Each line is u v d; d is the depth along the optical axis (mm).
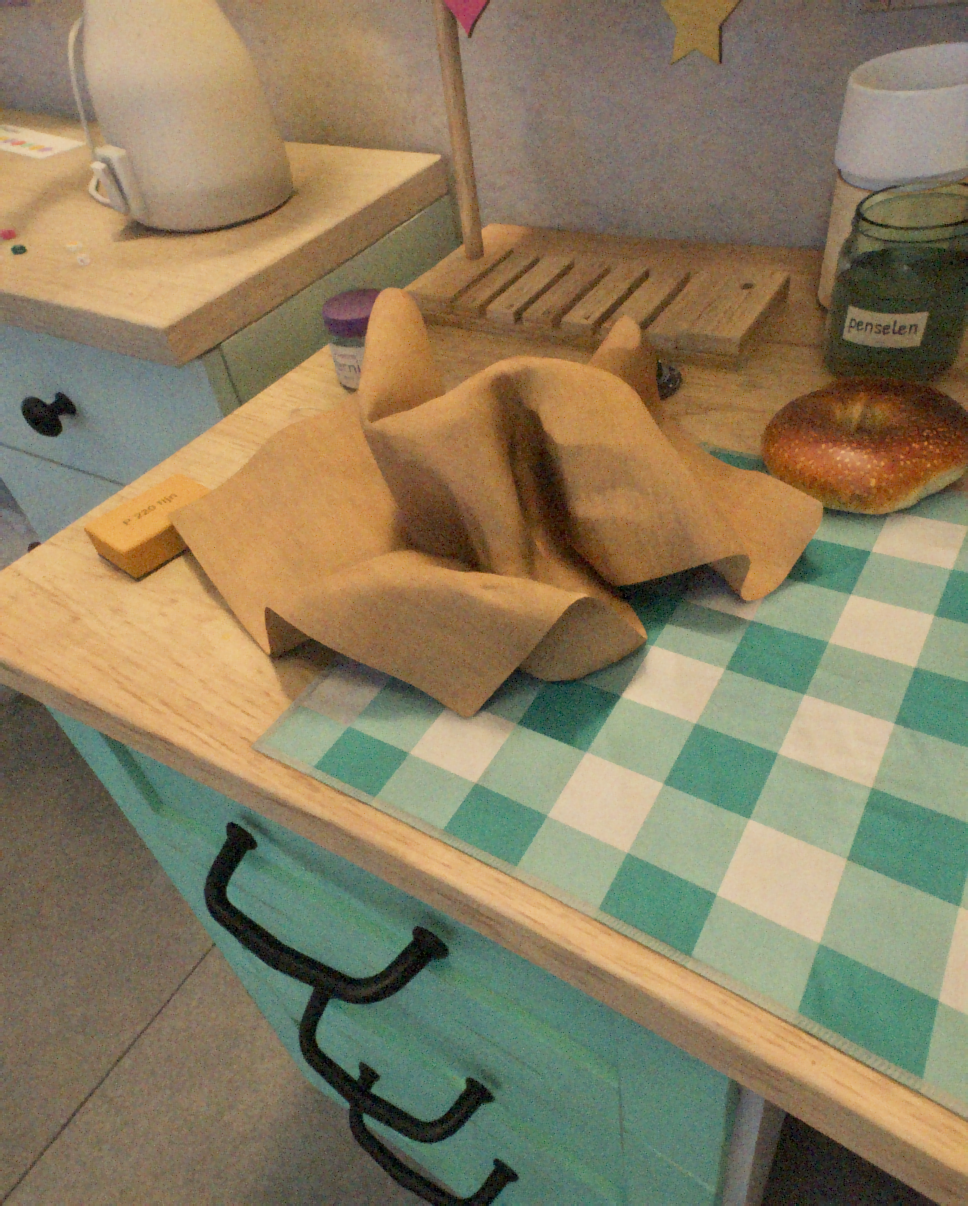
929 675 342
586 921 287
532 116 705
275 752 354
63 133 922
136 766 526
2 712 1475
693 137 651
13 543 1186
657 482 361
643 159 679
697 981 269
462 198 624
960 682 338
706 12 463
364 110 784
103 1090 1014
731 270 581
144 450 713
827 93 594
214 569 423
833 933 274
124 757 517
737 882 289
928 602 370
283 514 439
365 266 703
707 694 348
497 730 347
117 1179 949
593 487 365
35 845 1269
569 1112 471
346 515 437
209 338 593
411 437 343
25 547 1176
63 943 1151
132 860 1227
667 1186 454
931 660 347
